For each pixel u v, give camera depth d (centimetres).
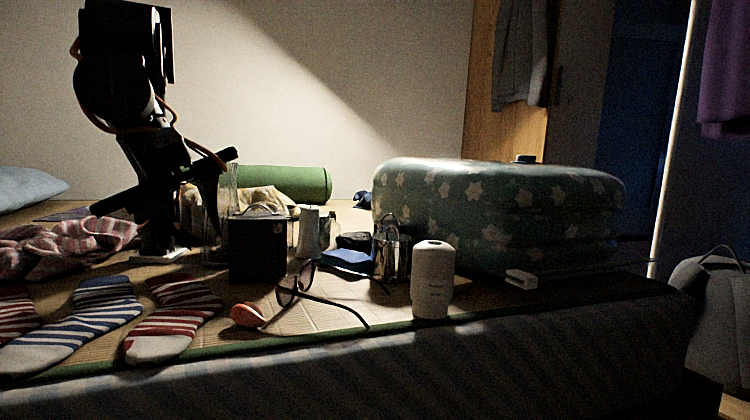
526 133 183.1
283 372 46.0
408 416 53.4
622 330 67.3
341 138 202.6
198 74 173.9
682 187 214.9
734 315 101.5
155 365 44.0
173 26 167.6
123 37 42.1
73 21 155.0
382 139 211.1
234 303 61.3
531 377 61.0
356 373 49.6
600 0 172.8
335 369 48.5
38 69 153.5
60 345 44.7
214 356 46.2
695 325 109.1
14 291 59.8
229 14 174.6
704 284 107.5
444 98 220.8
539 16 163.8
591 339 64.8
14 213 123.7
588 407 67.3
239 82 180.5
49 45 153.5
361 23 196.7
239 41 177.8
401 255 72.7
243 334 51.4
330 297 65.5
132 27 42.1
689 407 82.7
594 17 173.1
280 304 58.3
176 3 166.6
